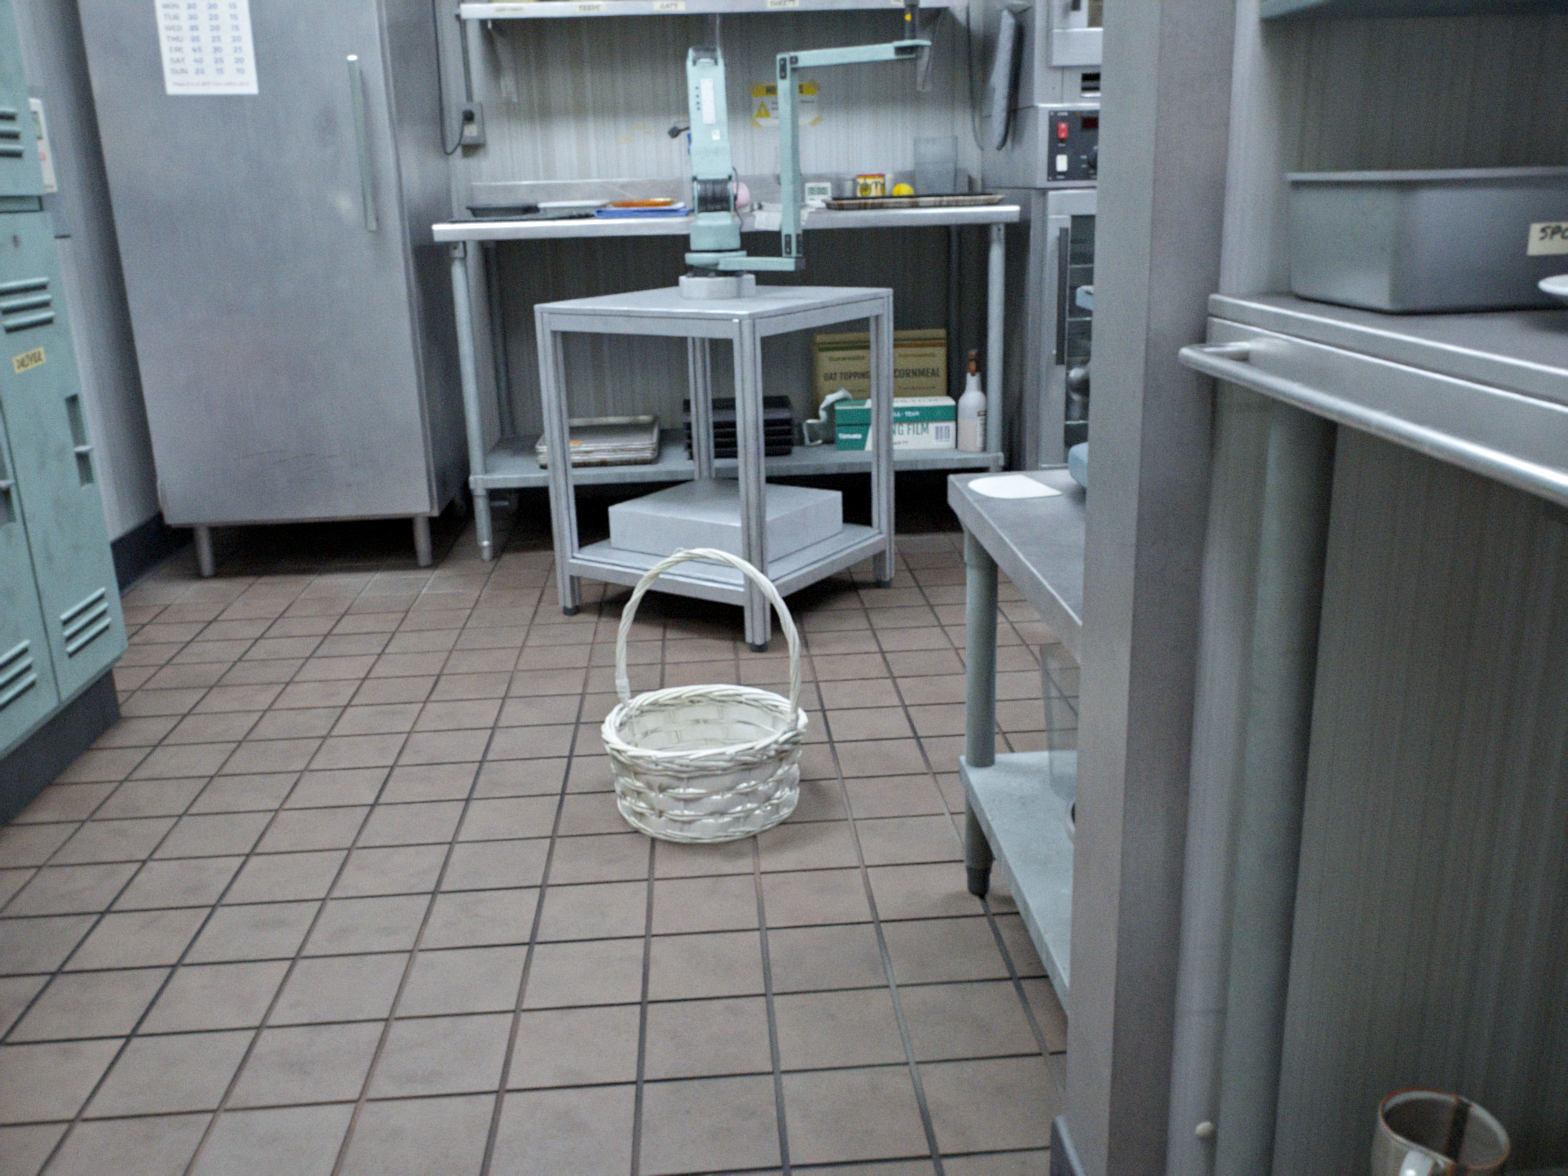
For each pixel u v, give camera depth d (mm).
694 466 3608
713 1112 1493
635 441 3855
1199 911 1054
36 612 2294
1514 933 1079
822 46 4035
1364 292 756
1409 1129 1037
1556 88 893
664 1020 1659
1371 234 742
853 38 4035
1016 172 3683
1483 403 586
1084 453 1644
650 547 3169
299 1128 1488
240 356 3411
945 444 3826
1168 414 935
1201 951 1064
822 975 1742
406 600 3400
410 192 3456
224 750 2512
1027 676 2755
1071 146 3450
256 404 3447
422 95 3675
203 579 3645
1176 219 898
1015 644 2944
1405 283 723
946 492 4376
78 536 2461
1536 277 727
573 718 2611
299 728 2604
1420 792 1037
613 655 2954
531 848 2102
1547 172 704
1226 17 863
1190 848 1037
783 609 2068
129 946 1861
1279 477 873
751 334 2742
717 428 3771
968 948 1793
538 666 2901
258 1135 1479
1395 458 958
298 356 3420
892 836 2105
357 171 3304
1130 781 1014
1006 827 1688
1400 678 1008
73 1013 1712
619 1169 1411
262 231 3329
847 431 3812
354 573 3657
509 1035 1640
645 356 4262
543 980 1751
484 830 2166
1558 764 1038
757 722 2334
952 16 4036
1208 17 863
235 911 1944
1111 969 1072
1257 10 866
